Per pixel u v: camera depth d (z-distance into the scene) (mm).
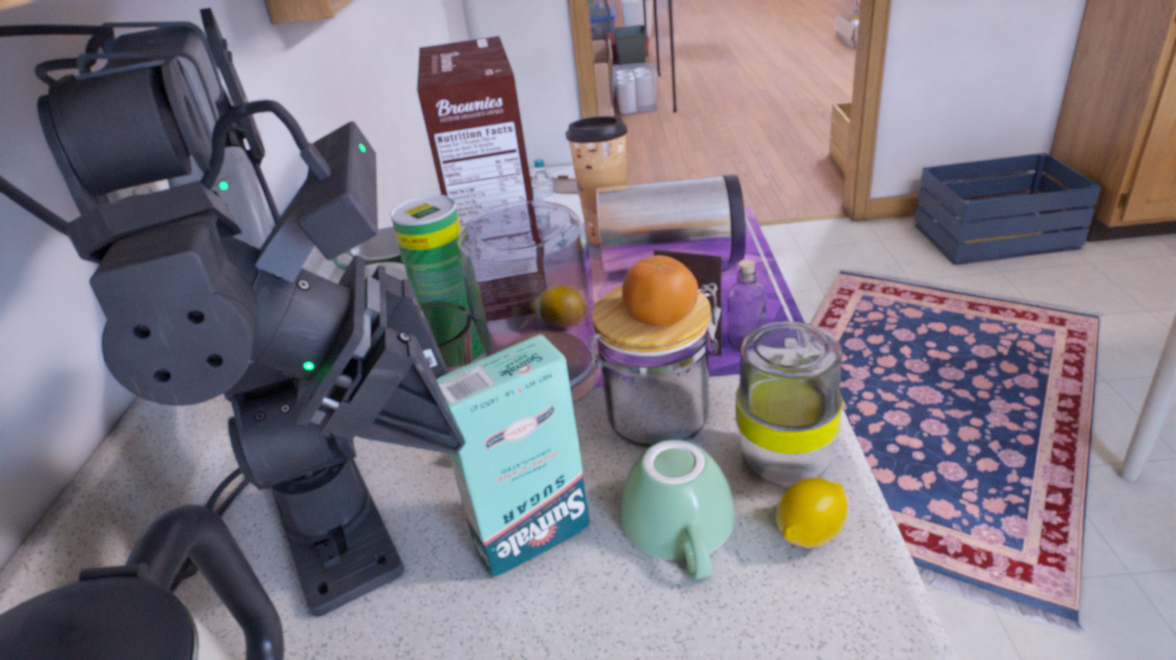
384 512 654
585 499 596
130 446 618
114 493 593
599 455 687
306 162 382
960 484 1783
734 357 788
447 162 787
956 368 2143
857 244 2818
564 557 594
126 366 333
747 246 989
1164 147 2372
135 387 337
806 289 2590
